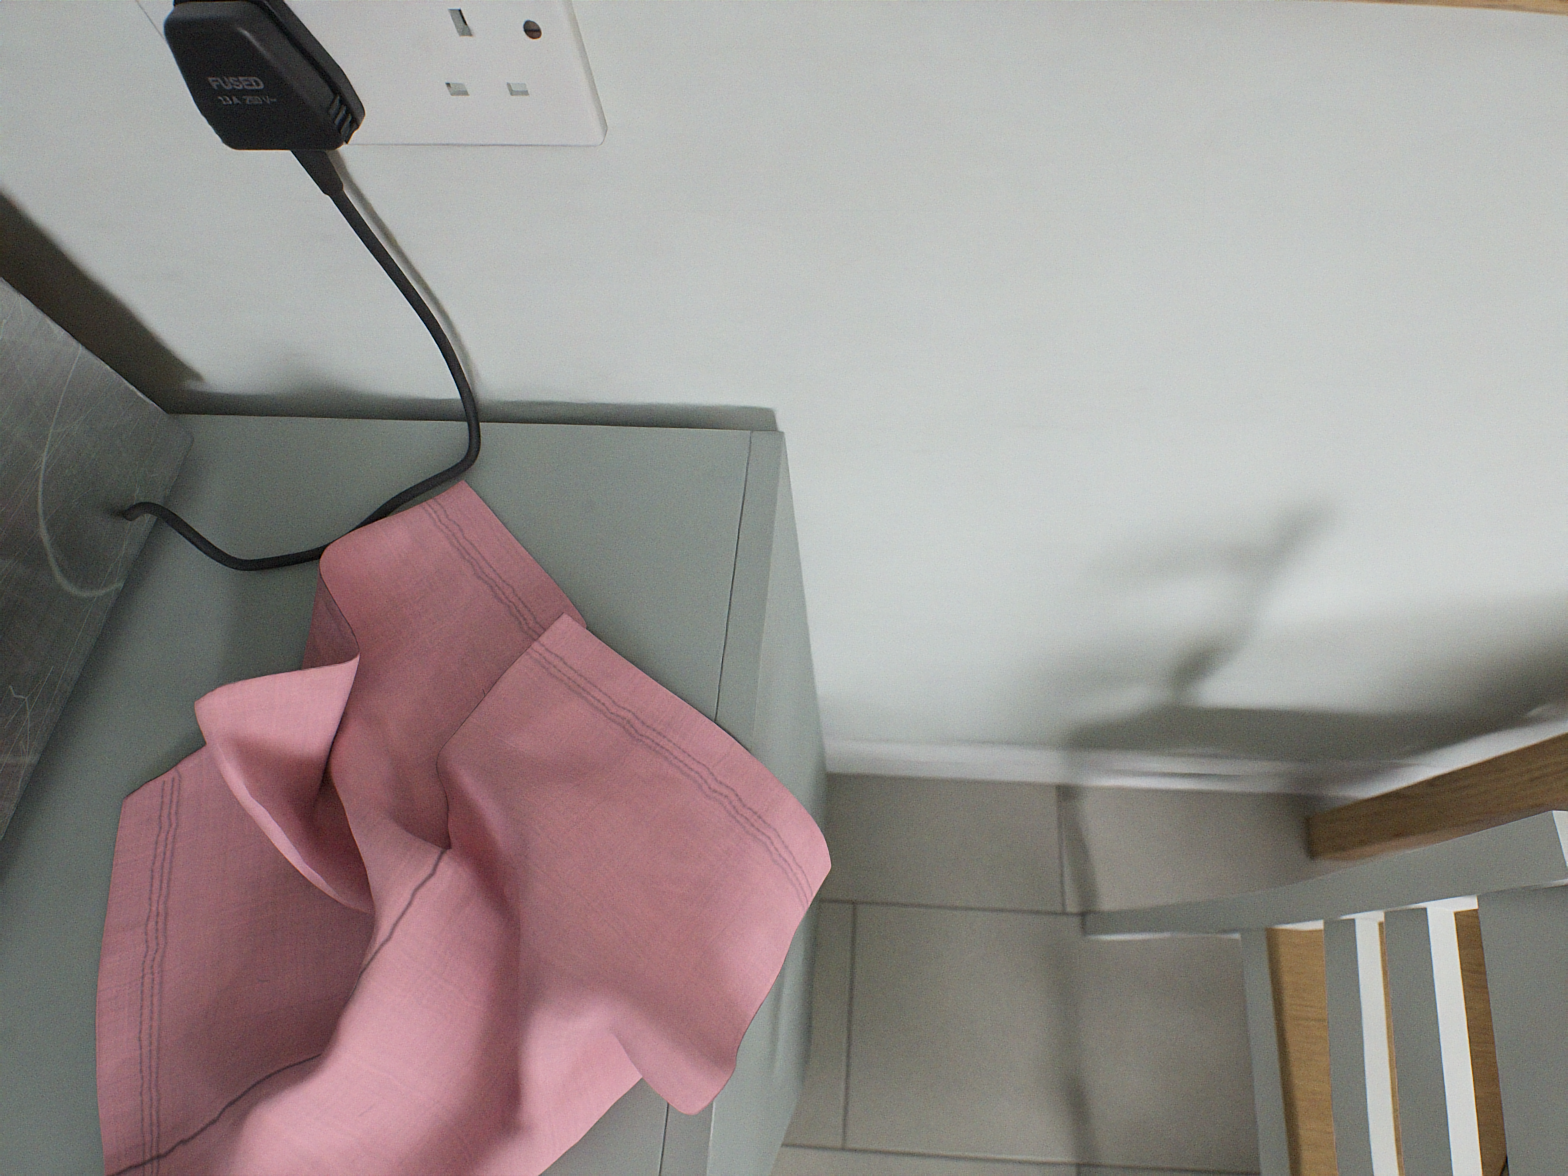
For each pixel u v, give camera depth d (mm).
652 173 309
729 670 366
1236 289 344
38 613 334
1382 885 502
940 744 1064
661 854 323
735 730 354
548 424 430
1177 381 400
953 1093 1015
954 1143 991
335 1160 269
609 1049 280
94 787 346
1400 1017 475
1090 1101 1008
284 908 320
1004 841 1153
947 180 305
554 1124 264
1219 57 256
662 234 336
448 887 293
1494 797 805
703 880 323
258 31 239
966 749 1066
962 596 647
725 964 309
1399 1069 467
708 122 288
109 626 381
